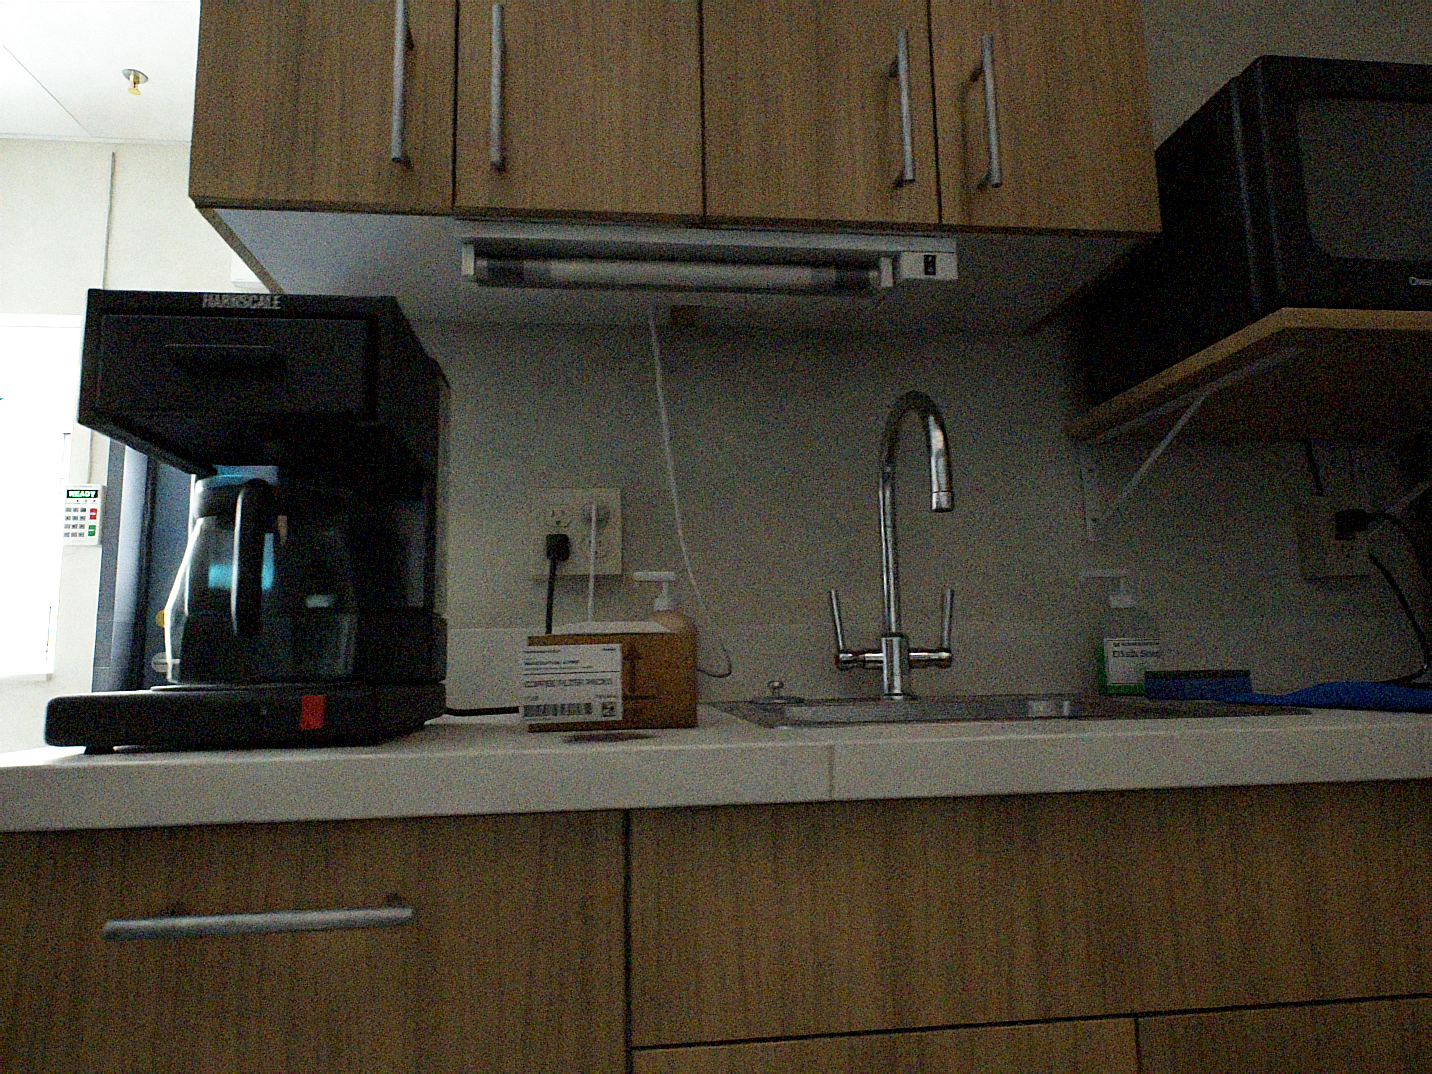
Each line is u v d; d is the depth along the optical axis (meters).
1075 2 1.035
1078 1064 0.605
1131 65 1.032
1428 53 1.461
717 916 0.592
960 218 0.981
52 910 0.549
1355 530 1.247
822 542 1.234
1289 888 0.638
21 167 2.961
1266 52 1.426
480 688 1.138
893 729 0.673
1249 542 1.306
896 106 0.991
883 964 0.600
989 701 1.085
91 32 2.496
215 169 0.897
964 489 1.268
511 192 0.928
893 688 1.104
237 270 2.945
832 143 0.976
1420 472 1.353
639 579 1.121
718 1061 0.580
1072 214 0.997
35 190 2.956
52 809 0.530
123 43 2.542
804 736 0.626
